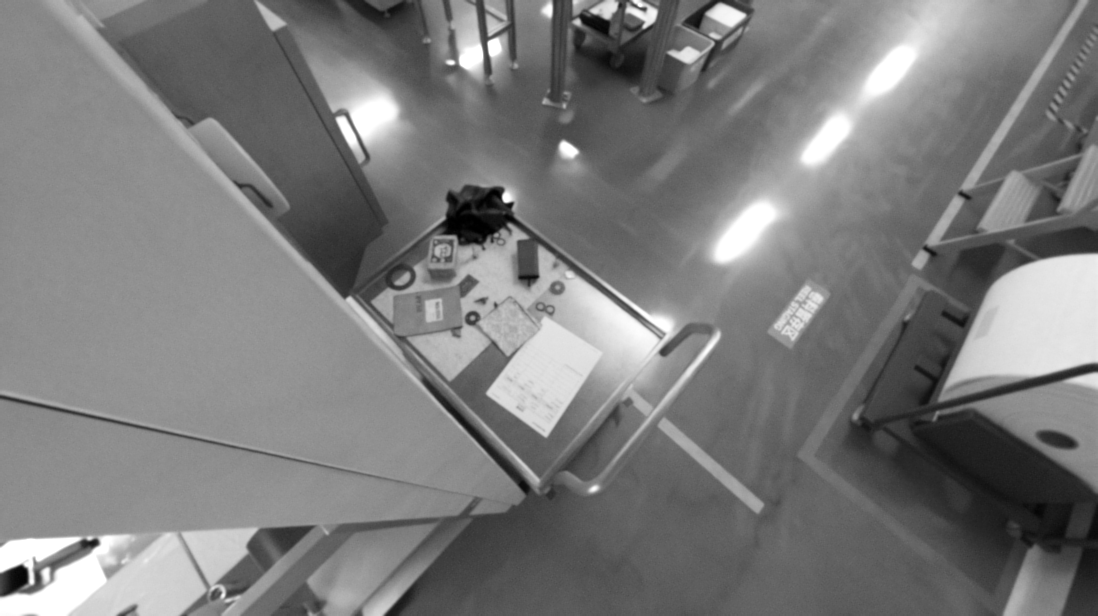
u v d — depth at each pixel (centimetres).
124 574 86.9
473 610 153.7
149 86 71.8
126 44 69.2
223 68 81.3
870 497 169.8
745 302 210.3
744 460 176.6
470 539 164.1
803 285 214.3
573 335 125.9
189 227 7.6
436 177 248.9
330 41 310.3
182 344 9.0
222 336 9.7
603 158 255.1
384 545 89.6
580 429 113.6
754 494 170.7
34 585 86.3
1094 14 324.2
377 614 135.3
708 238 228.0
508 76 290.5
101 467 11.6
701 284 215.1
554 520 166.9
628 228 231.3
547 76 290.3
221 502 17.1
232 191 7.9
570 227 231.8
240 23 78.8
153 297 7.9
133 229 7.0
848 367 194.7
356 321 13.2
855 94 280.8
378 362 15.7
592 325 127.4
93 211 6.4
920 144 259.6
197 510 16.2
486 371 121.1
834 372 193.7
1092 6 329.3
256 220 8.5
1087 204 166.9
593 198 241.0
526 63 296.9
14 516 10.6
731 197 240.9
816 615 152.2
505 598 155.3
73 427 10.3
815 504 168.8
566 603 154.5
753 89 283.3
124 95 5.8
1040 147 258.3
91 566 87.9
